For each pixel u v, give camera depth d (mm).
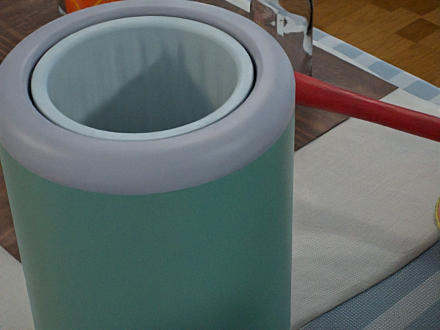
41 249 408
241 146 374
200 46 436
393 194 598
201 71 445
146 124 472
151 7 443
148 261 389
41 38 425
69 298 414
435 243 566
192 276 398
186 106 462
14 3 790
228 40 425
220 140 371
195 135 372
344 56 717
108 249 387
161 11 443
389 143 637
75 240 390
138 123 469
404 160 623
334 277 546
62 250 398
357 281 544
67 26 433
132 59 448
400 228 575
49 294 423
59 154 369
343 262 555
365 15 2536
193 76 449
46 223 394
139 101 463
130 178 364
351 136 644
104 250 388
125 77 453
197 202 376
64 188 375
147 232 380
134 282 396
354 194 600
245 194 388
